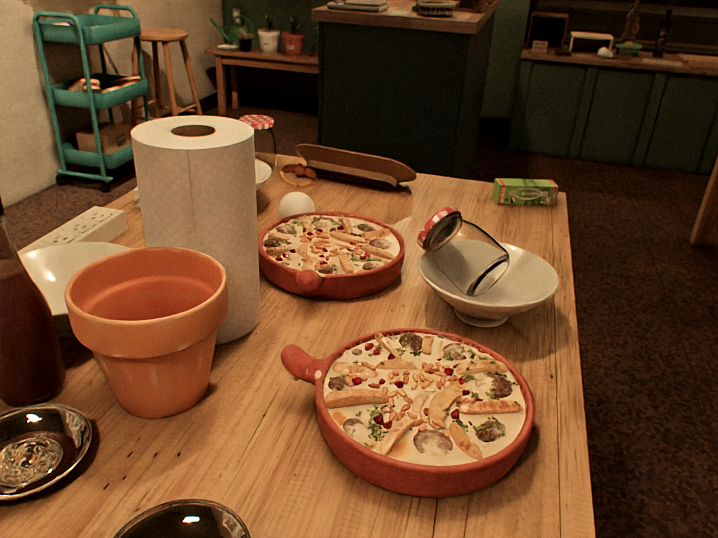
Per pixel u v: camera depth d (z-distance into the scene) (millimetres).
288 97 4592
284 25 4368
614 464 1569
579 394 650
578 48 3905
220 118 685
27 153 2861
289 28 4368
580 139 3784
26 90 2794
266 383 641
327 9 2243
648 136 3677
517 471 551
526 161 3758
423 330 673
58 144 2938
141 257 618
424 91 2275
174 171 594
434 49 2199
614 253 2669
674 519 1425
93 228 871
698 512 1447
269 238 856
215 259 604
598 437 1654
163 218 623
